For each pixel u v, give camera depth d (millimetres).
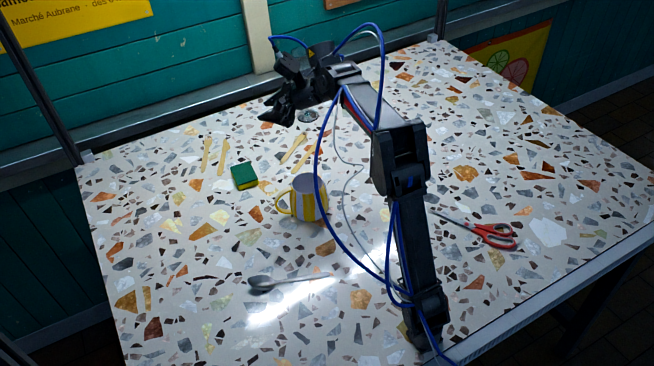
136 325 992
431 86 1580
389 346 938
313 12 1635
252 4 1482
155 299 1036
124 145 1422
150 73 1484
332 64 958
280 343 951
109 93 1458
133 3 1331
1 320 1760
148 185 1294
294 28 1637
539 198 1203
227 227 1175
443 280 1041
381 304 1005
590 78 2795
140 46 1416
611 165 1278
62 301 1849
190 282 1064
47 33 1271
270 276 1067
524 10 2109
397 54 1737
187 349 950
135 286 1062
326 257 1098
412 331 873
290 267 1082
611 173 1256
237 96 1605
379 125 764
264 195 1249
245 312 1004
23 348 1897
